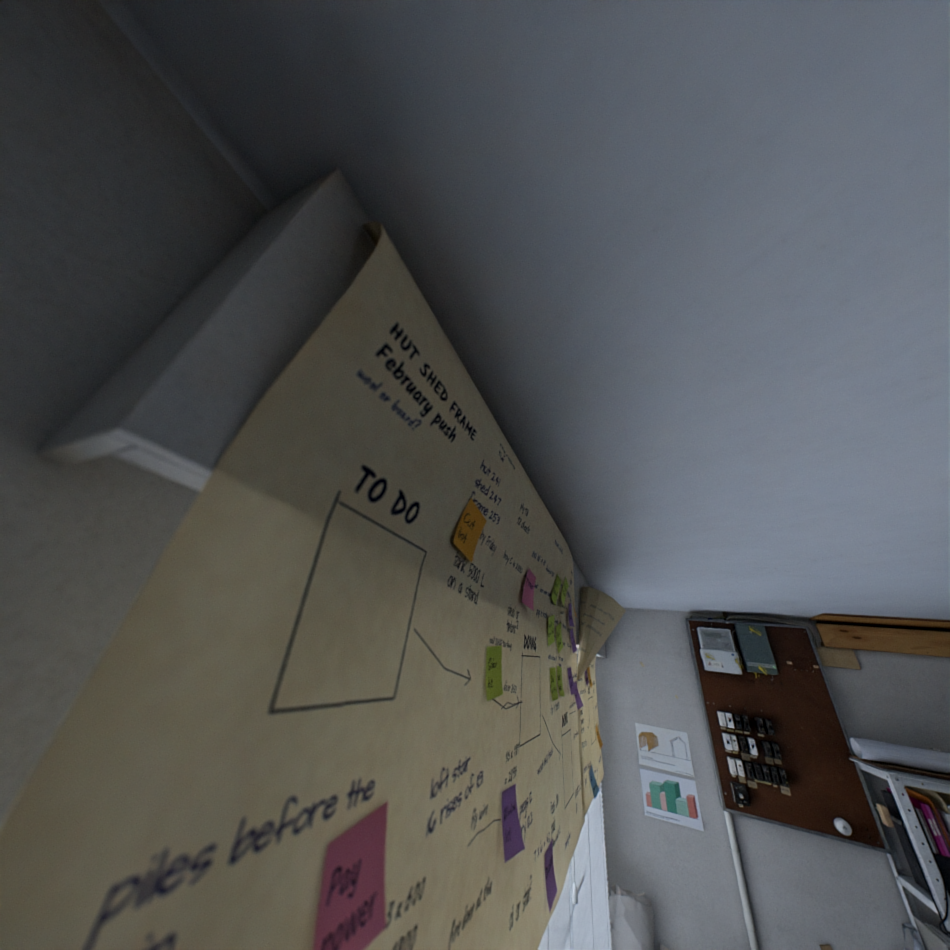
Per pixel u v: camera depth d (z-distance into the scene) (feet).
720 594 6.037
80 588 0.773
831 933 5.060
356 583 1.027
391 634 1.144
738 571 4.729
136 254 0.940
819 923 5.140
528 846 2.014
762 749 6.096
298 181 1.239
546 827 2.342
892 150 0.993
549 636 3.110
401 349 1.149
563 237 1.298
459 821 1.390
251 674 0.717
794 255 1.259
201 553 0.663
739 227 1.203
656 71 0.916
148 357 0.777
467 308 1.615
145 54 0.991
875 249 1.212
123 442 0.625
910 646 6.095
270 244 0.903
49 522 0.742
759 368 1.717
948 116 0.924
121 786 0.523
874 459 2.240
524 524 2.349
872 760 5.275
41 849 0.450
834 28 0.824
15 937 0.423
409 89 1.000
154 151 1.009
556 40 0.890
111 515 0.833
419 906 1.104
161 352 0.747
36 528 0.725
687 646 7.469
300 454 0.881
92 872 0.486
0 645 0.667
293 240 0.966
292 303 0.937
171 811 0.572
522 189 1.181
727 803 5.937
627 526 3.767
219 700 0.657
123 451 0.662
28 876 0.438
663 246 1.284
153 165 1.002
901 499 2.625
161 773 0.567
